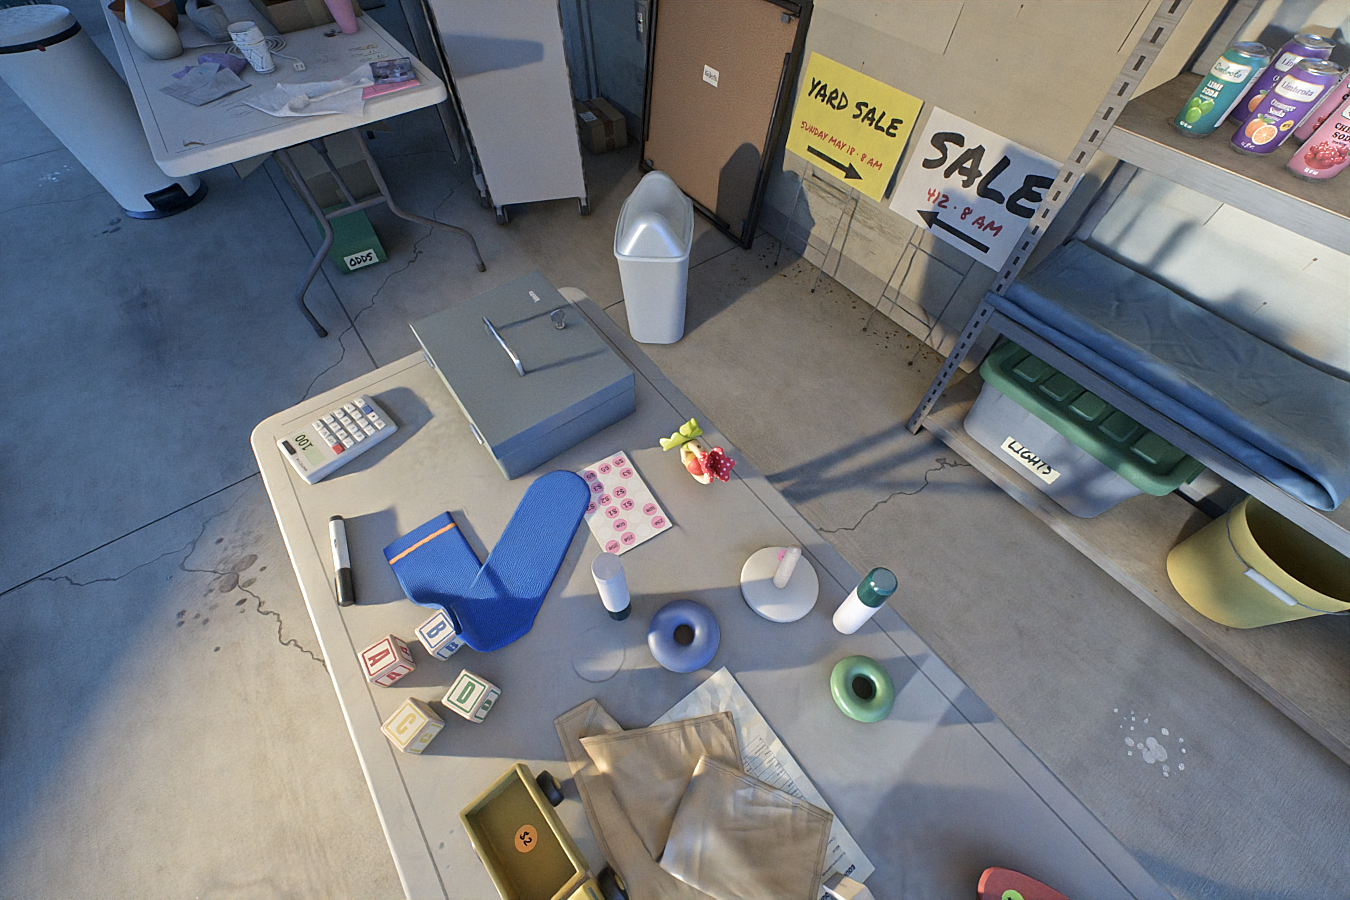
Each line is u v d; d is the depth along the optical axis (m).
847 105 1.705
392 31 3.719
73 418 1.786
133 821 1.154
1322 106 0.850
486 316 0.836
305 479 0.758
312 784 1.190
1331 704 1.177
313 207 1.698
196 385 1.865
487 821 0.513
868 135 1.688
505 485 0.768
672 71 2.225
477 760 0.573
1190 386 1.043
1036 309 1.205
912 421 1.696
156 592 1.443
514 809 0.518
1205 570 1.239
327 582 0.688
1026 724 1.248
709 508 0.745
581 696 0.609
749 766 0.568
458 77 1.916
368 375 0.891
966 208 1.542
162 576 1.469
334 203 2.473
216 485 1.633
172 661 1.341
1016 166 1.404
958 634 1.365
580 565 0.698
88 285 2.178
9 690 1.305
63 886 1.092
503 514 0.742
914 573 1.458
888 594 0.526
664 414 0.840
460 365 0.777
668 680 0.618
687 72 2.161
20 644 1.368
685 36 2.094
